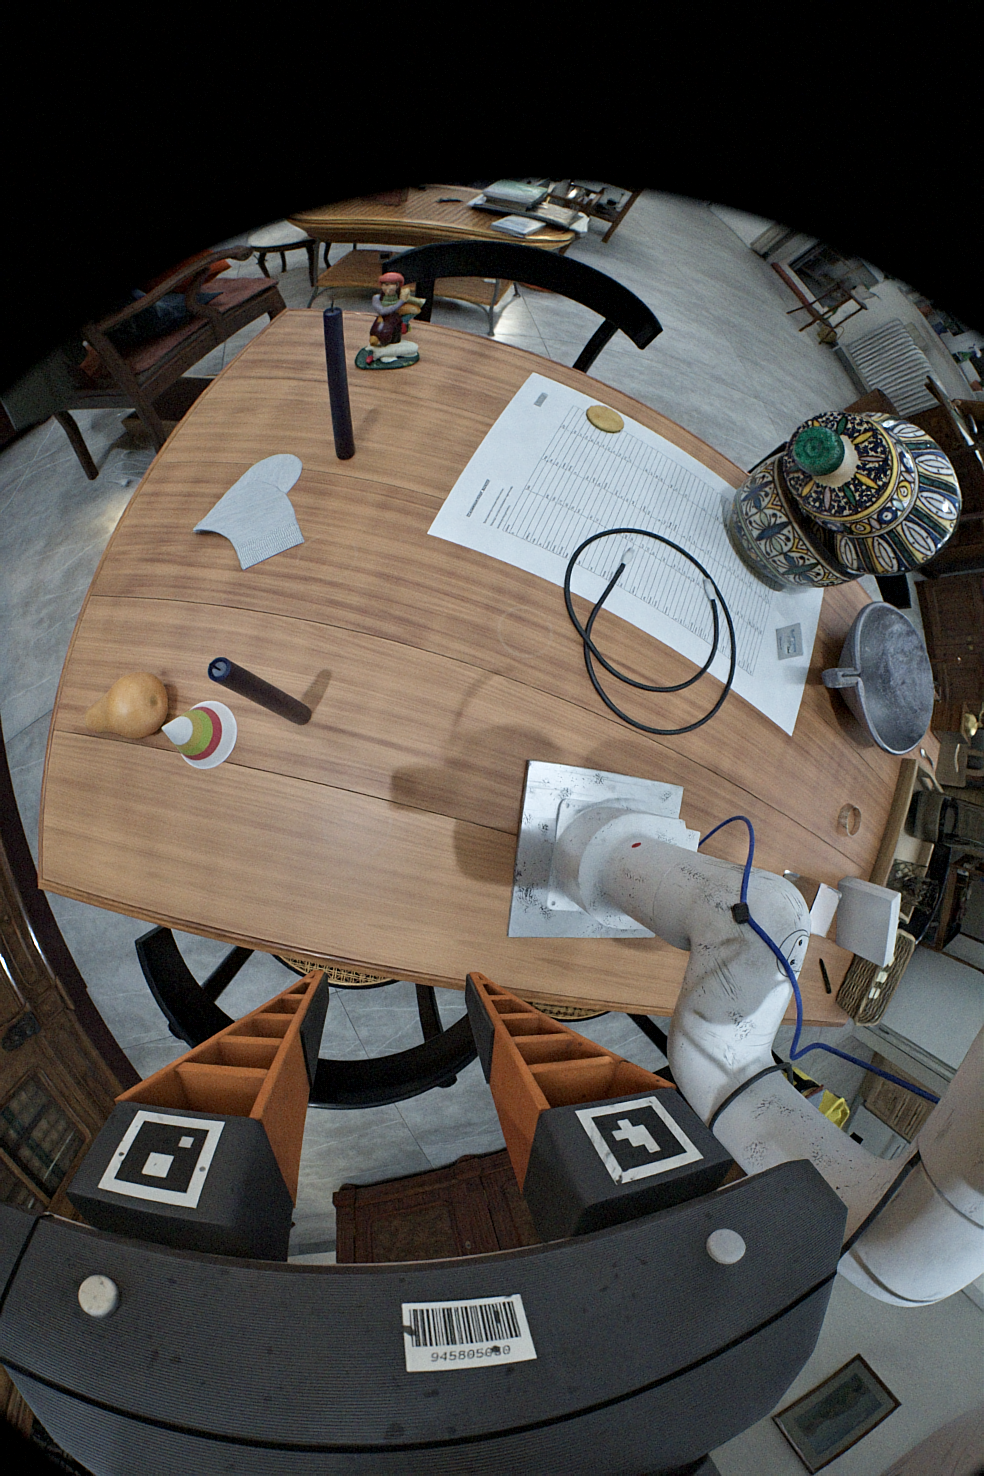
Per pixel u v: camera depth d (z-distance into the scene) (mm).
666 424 307
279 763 357
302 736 356
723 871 260
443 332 186
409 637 353
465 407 256
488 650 379
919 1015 1964
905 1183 106
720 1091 233
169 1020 384
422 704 380
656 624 413
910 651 461
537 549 350
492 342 208
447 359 213
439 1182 1472
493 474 303
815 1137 180
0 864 605
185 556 244
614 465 324
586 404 279
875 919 580
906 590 495
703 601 416
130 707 241
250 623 299
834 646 491
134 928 956
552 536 348
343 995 1231
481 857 448
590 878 399
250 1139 52
